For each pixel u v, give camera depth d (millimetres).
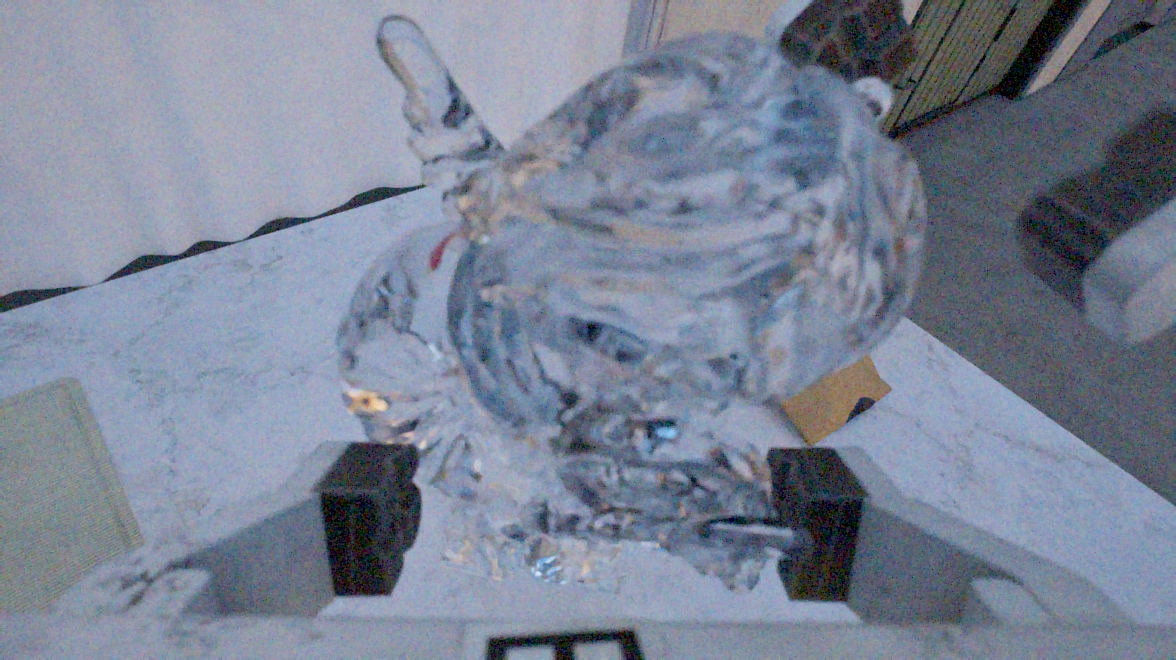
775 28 103
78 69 550
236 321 662
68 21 524
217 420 577
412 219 831
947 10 2379
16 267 626
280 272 724
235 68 640
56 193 593
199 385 600
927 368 788
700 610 526
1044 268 71
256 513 76
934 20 2346
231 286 696
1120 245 60
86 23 537
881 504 80
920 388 760
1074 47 3799
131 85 594
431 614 489
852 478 87
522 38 862
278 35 634
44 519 490
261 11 611
